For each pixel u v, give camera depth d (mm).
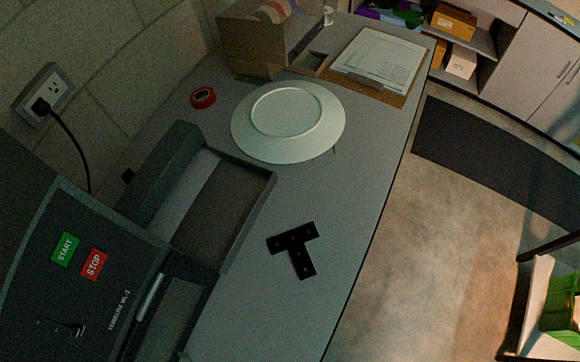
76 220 183
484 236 1355
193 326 381
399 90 589
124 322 231
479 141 1592
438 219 1390
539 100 1374
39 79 253
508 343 1142
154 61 513
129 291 232
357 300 1241
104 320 211
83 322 193
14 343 132
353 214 476
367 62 627
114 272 218
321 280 435
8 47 188
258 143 514
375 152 525
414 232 1363
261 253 450
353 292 1254
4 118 239
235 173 492
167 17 472
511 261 1302
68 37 286
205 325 405
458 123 1643
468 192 1453
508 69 1329
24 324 143
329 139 524
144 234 242
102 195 491
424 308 1223
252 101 555
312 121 526
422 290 1255
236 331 403
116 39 387
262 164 513
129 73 465
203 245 442
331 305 420
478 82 1692
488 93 1571
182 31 539
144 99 543
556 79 1170
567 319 833
